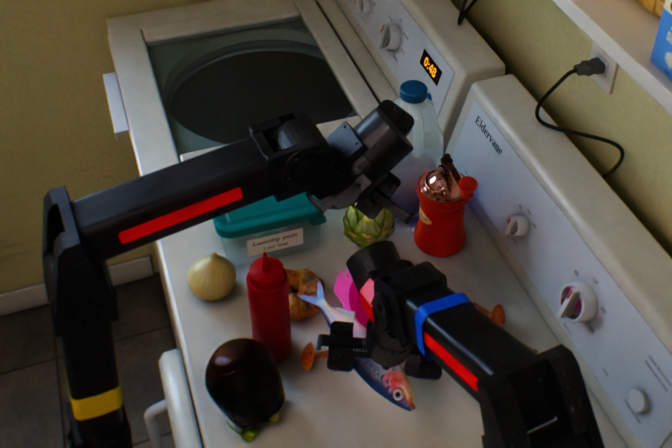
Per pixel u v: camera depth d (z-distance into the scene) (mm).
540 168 1307
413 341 864
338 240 1398
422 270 891
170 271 1331
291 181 847
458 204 1307
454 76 1530
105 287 796
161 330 2338
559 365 687
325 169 852
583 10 838
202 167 825
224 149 843
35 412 2126
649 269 1146
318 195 865
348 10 1948
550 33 1508
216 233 1400
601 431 1139
